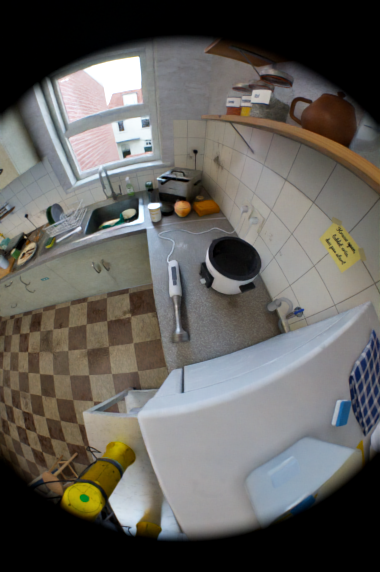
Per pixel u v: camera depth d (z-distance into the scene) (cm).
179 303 57.5
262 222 56.0
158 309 60.4
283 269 51.7
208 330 56.5
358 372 9.1
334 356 11.7
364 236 16.9
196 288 65.2
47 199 79.1
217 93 37.1
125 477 28.7
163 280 66.9
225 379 16.9
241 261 65.5
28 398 86.9
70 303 153.5
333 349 12.2
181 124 63.6
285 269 50.5
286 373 11.7
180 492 5.4
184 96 43.8
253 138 38.5
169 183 80.9
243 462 7.2
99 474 17.9
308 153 22.0
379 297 15.0
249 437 8.7
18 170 33.3
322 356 12.0
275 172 38.2
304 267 40.4
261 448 7.8
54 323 139.7
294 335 31.6
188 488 5.7
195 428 9.5
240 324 57.6
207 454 8.1
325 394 9.6
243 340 54.4
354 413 6.9
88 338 135.2
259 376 13.1
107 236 81.7
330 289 30.9
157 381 119.5
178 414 10.2
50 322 139.8
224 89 31.1
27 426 65.3
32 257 76.8
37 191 67.7
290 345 22.1
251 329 56.5
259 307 61.0
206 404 10.8
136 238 94.2
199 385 17.3
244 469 6.7
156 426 9.6
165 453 8.1
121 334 139.6
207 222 87.0
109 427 43.0
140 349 133.4
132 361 127.4
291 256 45.6
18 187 53.6
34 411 80.6
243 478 6.0
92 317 146.6
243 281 50.1
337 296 28.5
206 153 84.5
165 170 97.4
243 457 7.5
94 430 40.9
